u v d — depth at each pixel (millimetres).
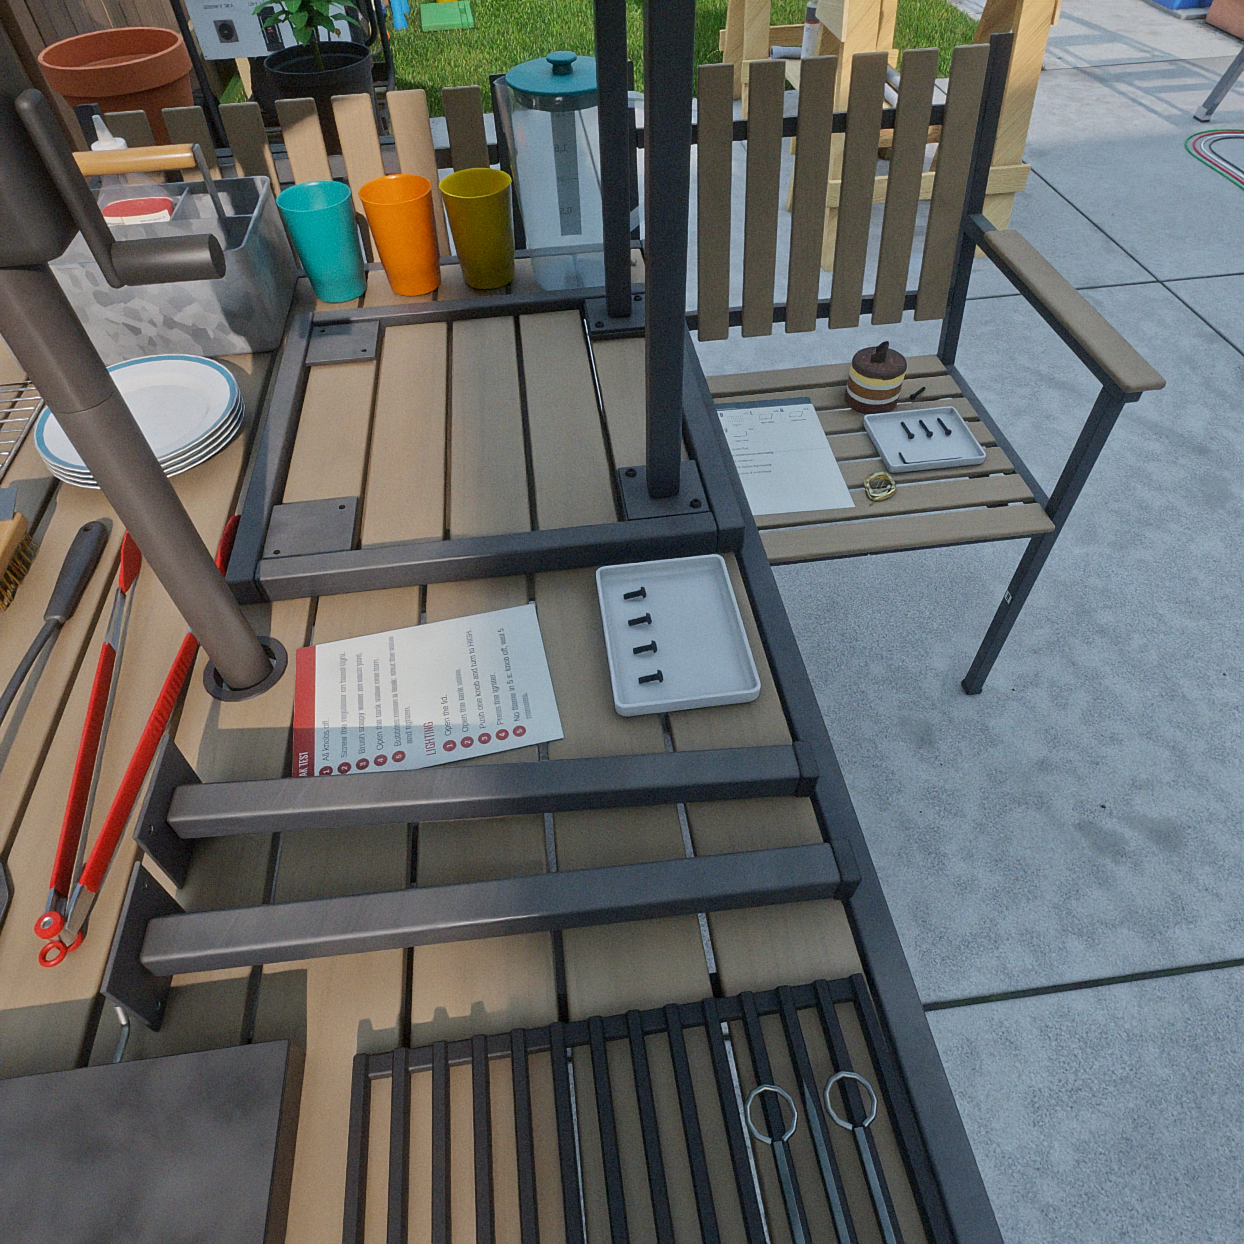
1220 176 2927
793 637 685
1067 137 3197
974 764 1417
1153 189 2874
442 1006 504
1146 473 1898
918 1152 436
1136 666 1542
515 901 504
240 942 484
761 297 1350
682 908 517
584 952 523
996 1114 1079
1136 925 1232
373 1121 465
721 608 703
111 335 955
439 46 4193
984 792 1382
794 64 3028
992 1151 1053
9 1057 493
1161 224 2701
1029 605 1648
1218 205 2778
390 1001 507
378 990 512
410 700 653
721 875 518
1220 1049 1121
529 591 1121
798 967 513
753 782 566
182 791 548
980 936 1228
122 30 1286
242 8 2471
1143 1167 1037
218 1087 450
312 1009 505
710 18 4338
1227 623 1603
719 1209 434
